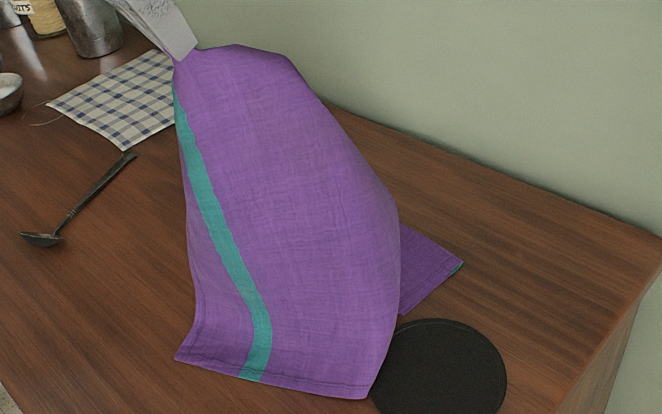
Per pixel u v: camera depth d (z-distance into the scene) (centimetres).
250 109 36.0
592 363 43.9
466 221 55.0
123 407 45.2
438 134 65.4
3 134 78.2
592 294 47.1
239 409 43.8
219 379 45.9
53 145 74.5
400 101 66.7
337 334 44.0
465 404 41.5
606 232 51.7
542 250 51.2
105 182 66.5
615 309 45.8
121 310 52.5
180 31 31.6
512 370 43.2
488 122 59.4
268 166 38.2
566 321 45.6
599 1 45.0
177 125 36.5
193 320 50.6
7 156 74.0
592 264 49.4
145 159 69.5
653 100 46.4
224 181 38.2
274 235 41.1
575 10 46.7
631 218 53.9
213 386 45.5
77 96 82.5
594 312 45.9
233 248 41.9
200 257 45.3
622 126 49.5
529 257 50.8
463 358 44.2
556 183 57.7
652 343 60.6
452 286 49.6
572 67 49.7
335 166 39.2
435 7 56.1
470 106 59.9
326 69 72.8
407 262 51.9
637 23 44.0
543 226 53.3
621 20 44.7
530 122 55.8
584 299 46.9
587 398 56.3
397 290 44.2
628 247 50.2
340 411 42.6
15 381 48.3
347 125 69.2
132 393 46.0
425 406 41.7
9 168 71.9
